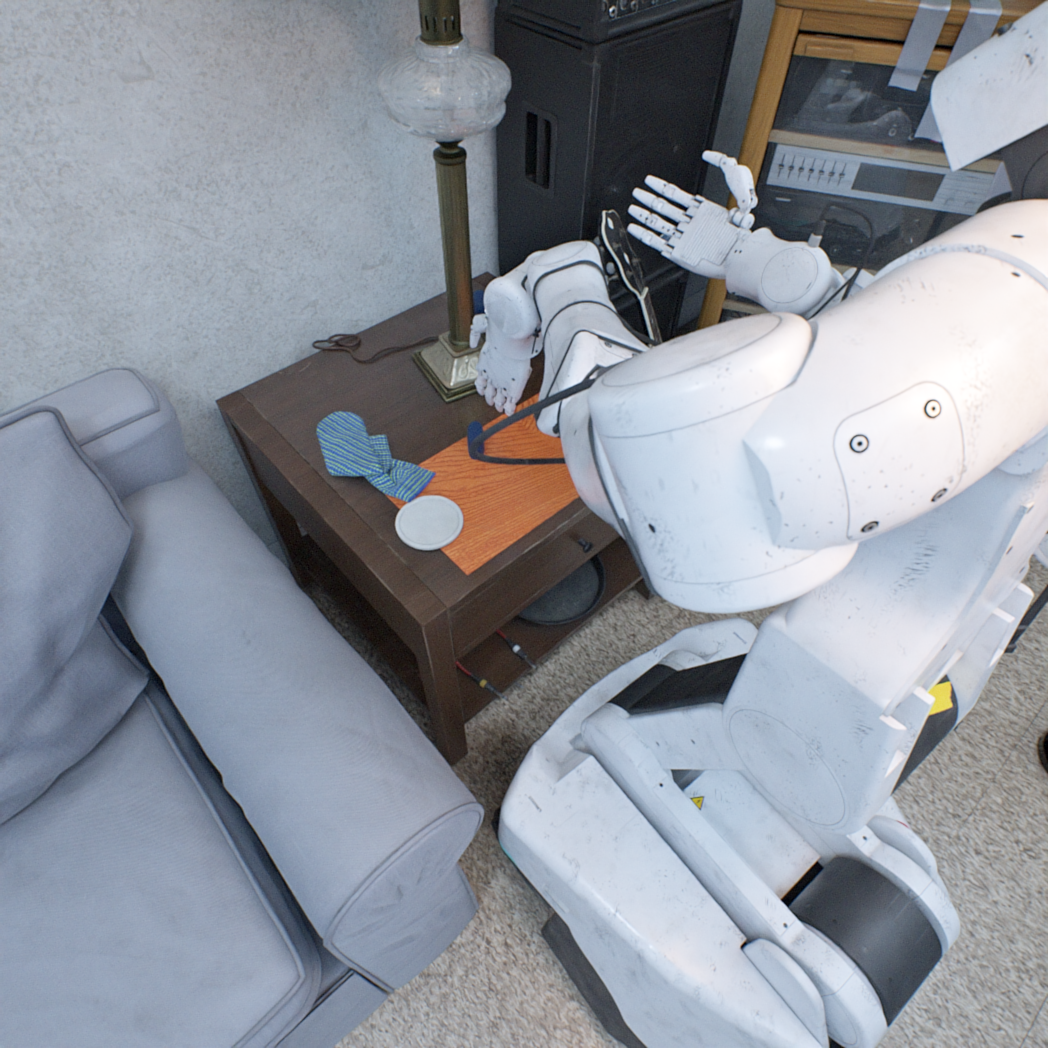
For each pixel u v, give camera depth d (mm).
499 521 1068
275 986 815
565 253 764
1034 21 283
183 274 1121
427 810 788
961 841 1326
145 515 1038
